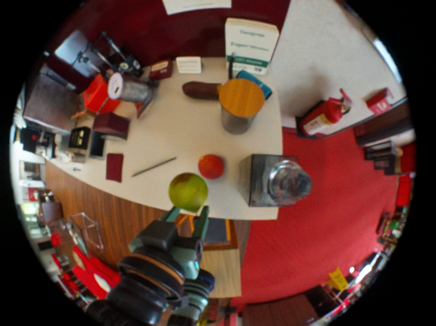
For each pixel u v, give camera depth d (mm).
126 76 301
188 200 193
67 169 471
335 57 227
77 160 391
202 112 411
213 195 375
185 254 97
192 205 197
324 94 503
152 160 406
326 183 1133
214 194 375
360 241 802
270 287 993
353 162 1097
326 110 490
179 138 407
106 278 792
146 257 76
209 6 187
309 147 1213
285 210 1158
